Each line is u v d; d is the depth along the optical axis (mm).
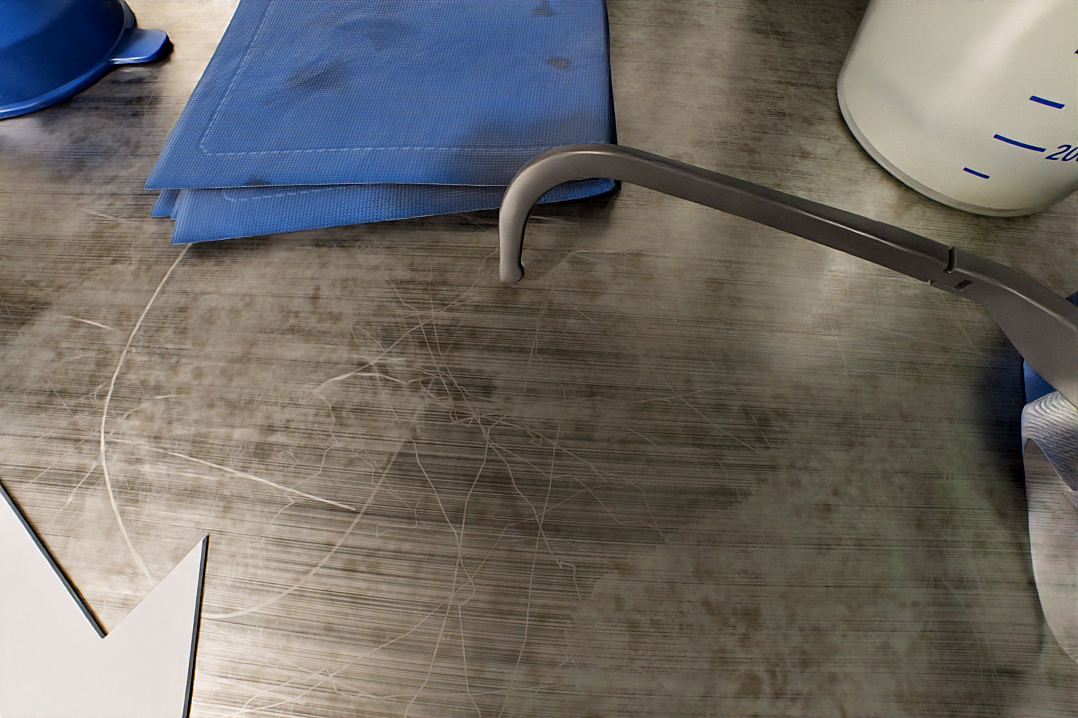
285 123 183
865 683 119
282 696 119
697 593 128
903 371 151
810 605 127
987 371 151
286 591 128
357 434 145
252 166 175
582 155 112
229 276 166
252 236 172
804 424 145
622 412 147
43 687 118
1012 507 135
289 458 142
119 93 203
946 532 133
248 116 185
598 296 161
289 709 118
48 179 185
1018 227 173
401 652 123
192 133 182
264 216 169
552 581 130
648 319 158
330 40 202
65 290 165
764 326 157
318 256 168
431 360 153
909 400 148
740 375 151
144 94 203
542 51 196
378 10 210
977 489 137
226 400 149
